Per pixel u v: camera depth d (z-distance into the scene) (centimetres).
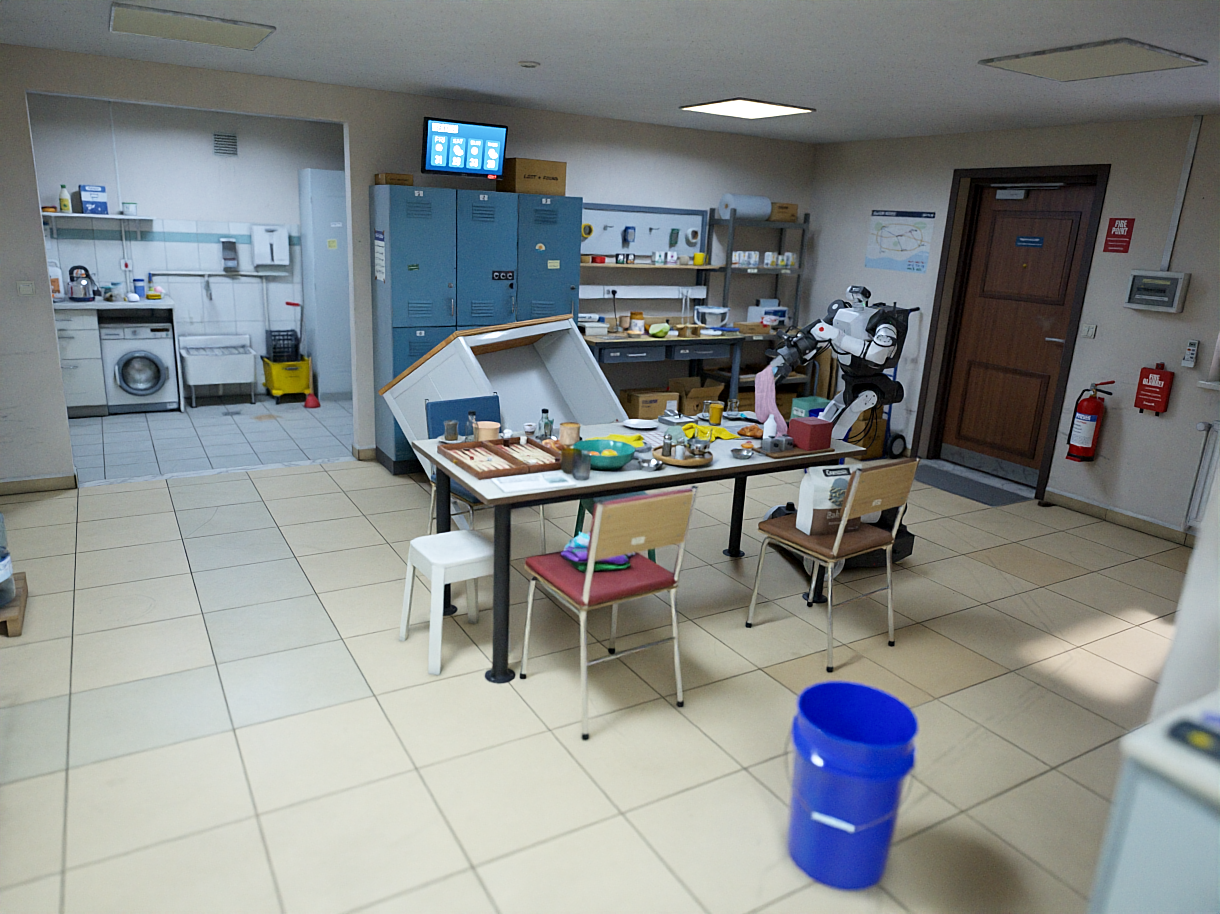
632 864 222.6
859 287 398.0
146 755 256.5
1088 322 521.1
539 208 536.0
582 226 600.2
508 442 339.1
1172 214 473.1
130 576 377.9
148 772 249.0
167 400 673.8
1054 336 560.4
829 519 333.7
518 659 323.4
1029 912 213.2
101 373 639.6
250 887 208.8
